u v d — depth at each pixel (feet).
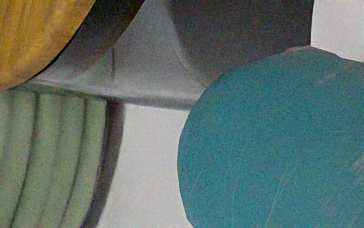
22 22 0.593
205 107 0.344
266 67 0.340
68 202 0.987
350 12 0.438
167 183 0.969
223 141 0.325
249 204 0.313
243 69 0.345
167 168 0.971
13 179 0.921
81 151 0.979
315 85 0.323
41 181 0.944
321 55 0.354
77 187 0.988
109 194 1.054
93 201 1.065
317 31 0.463
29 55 0.587
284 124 0.313
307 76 0.330
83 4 0.557
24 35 0.589
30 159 0.935
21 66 0.597
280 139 0.311
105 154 1.043
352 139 0.297
